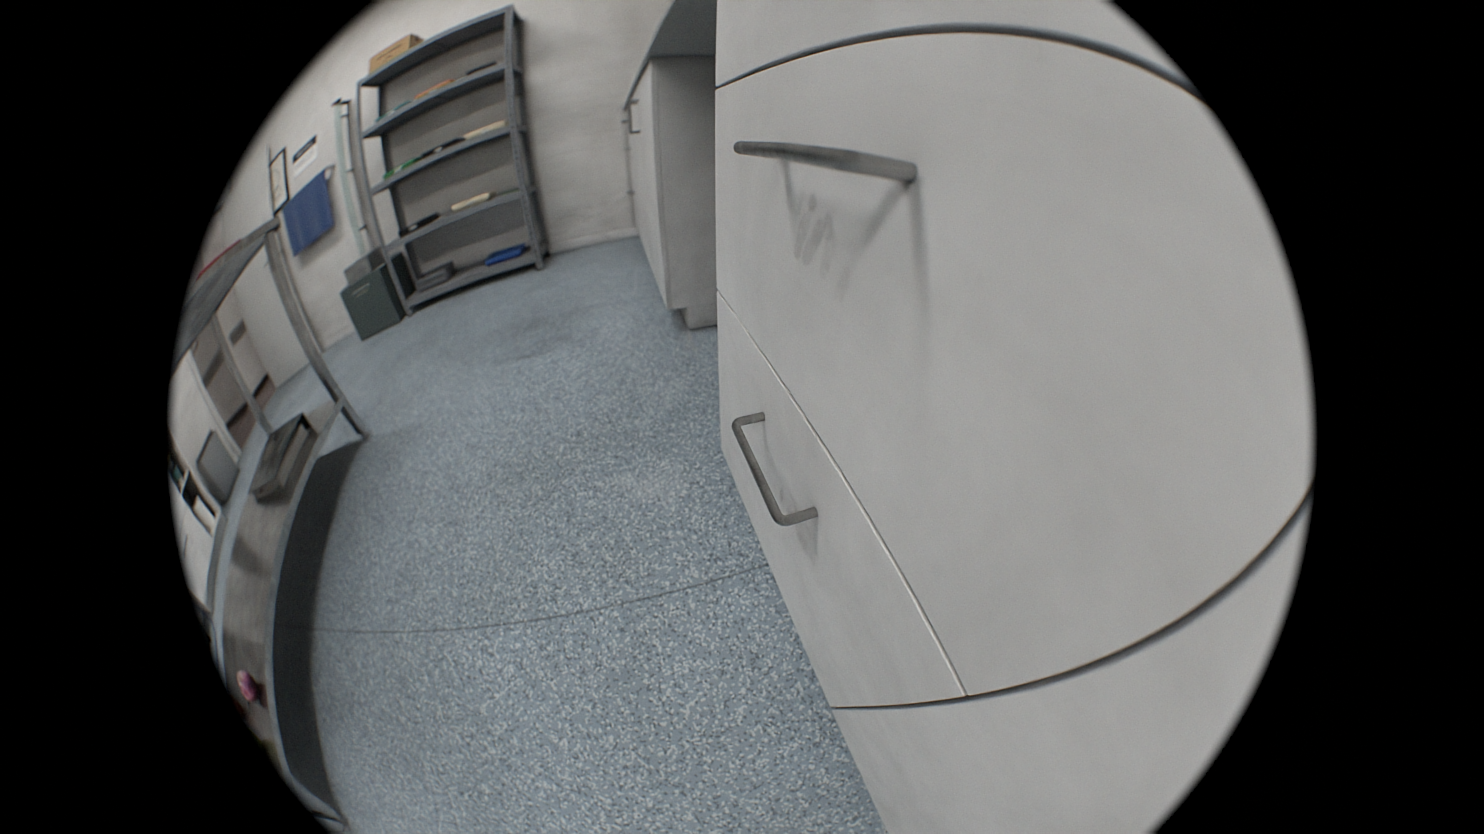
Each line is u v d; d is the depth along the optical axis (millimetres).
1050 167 55
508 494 699
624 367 1021
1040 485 95
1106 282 55
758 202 256
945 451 142
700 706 446
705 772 368
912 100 88
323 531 527
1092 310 63
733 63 200
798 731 417
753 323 346
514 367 1035
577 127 1388
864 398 196
